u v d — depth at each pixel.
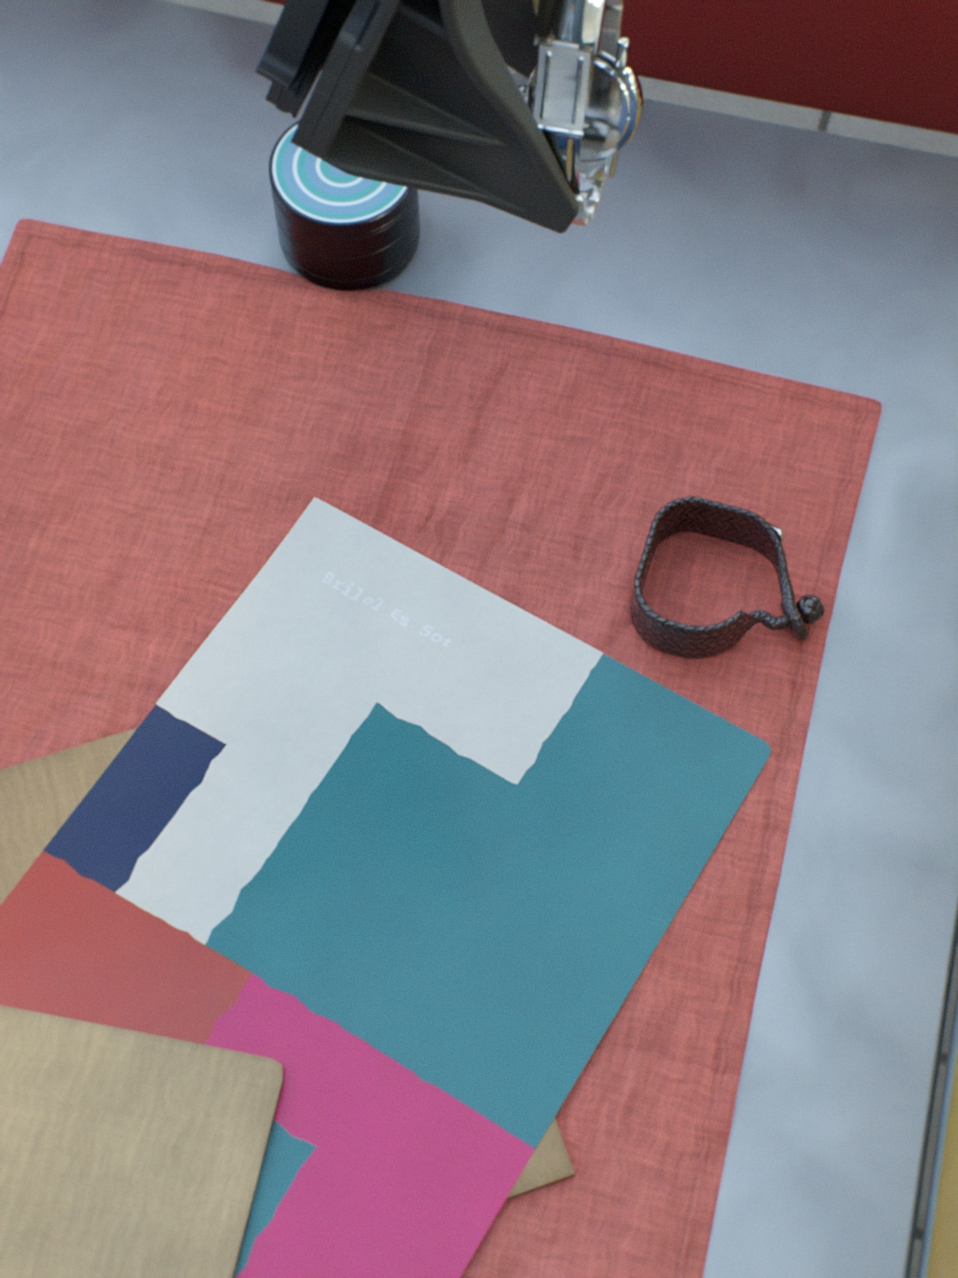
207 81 0.941
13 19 0.958
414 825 0.769
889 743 0.789
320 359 0.869
